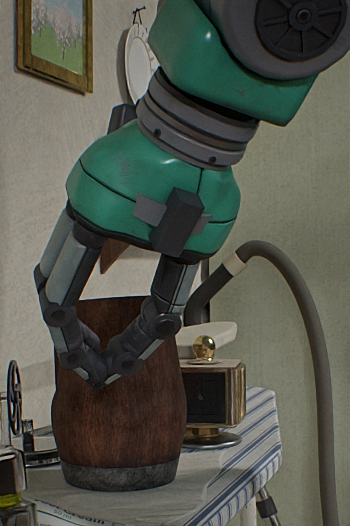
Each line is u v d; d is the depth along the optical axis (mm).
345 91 2073
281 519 2255
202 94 411
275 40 391
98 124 1619
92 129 1594
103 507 792
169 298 519
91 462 836
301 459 2221
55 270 482
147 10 1834
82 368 524
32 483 882
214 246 489
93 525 700
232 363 1055
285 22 386
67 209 483
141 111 443
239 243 2194
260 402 1372
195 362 1048
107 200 450
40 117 1401
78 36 1501
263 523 2270
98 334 823
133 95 1733
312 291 2159
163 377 840
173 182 447
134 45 1746
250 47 392
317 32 393
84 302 826
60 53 1439
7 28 1282
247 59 396
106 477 838
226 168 459
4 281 1314
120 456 831
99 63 1611
